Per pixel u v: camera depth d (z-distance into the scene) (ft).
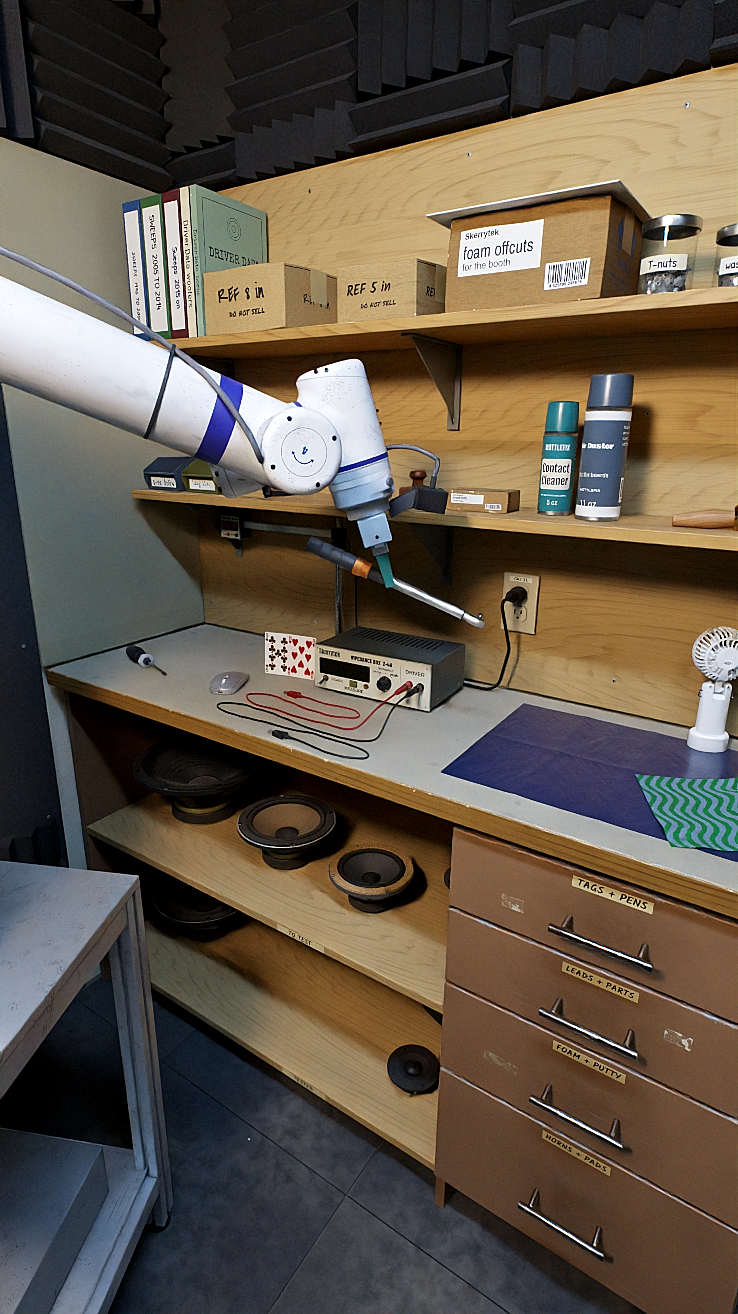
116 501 5.029
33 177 4.150
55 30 4.103
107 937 3.033
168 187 4.982
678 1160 2.975
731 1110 2.779
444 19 3.652
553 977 3.102
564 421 3.517
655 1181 3.067
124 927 3.186
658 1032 2.876
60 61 4.145
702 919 2.650
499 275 3.258
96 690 4.481
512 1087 3.400
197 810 5.196
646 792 3.181
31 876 3.272
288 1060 4.598
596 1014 3.023
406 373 4.354
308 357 4.730
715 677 3.502
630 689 4.057
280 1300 3.577
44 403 4.452
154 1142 3.649
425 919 4.252
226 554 5.635
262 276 3.980
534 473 4.058
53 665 4.888
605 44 3.339
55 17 4.040
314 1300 3.578
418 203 4.046
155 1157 3.679
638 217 3.281
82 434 4.712
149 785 4.915
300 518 5.115
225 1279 3.663
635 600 3.916
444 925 4.201
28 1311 2.946
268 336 4.024
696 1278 3.073
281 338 3.976
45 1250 3.062
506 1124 3.483
